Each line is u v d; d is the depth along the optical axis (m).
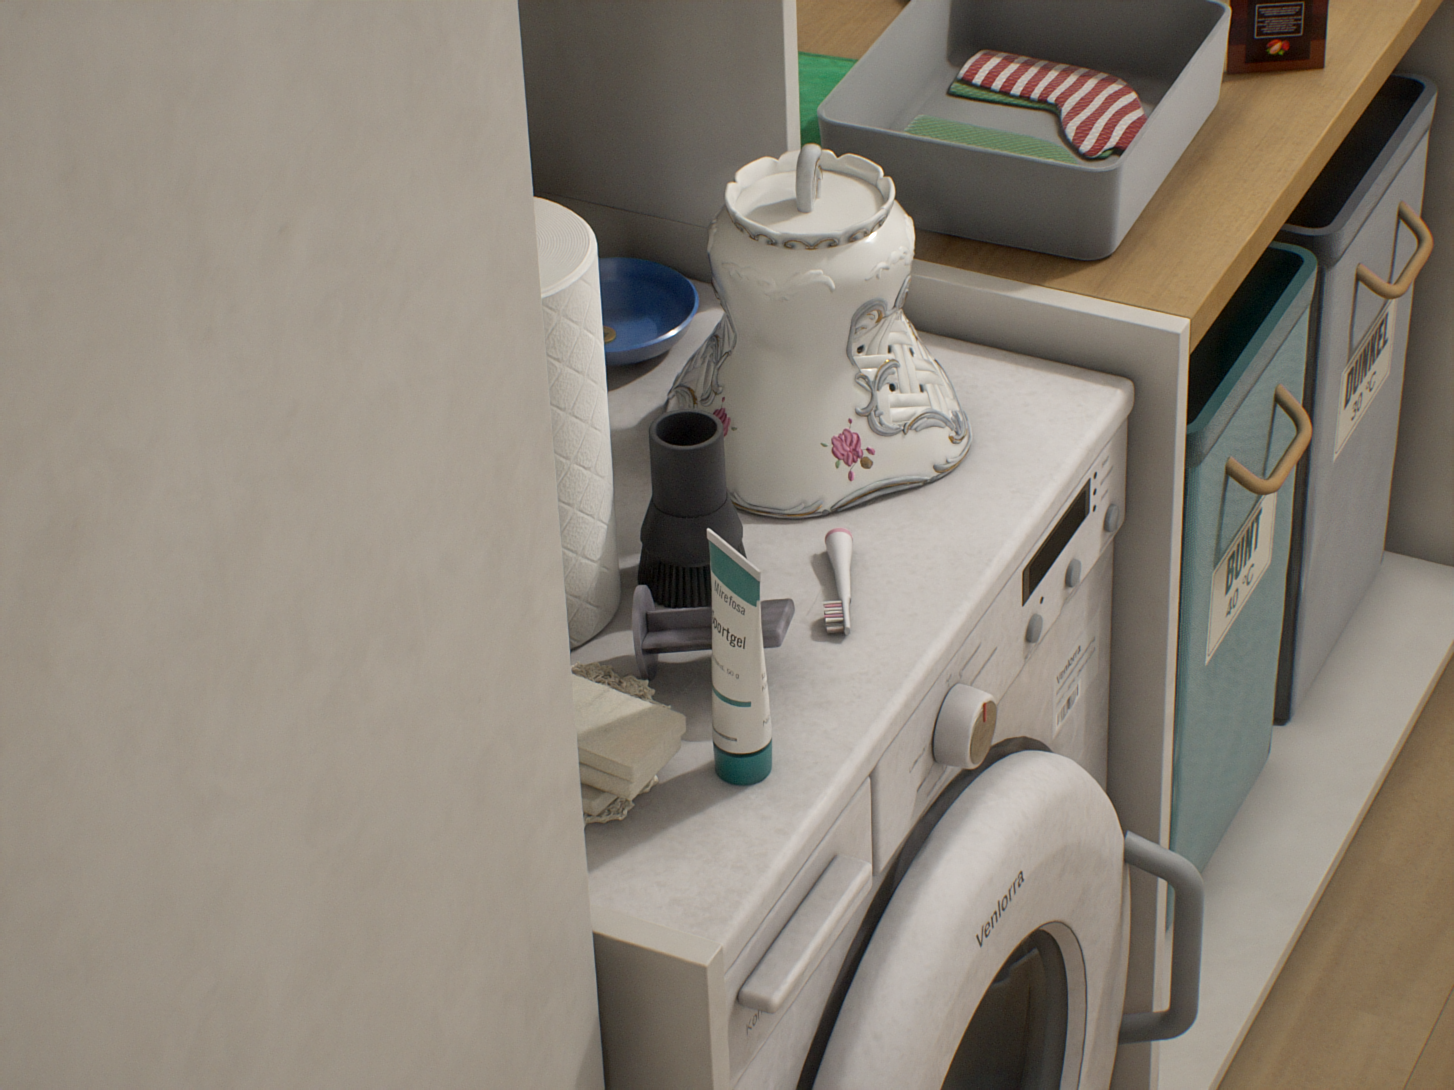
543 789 1.586
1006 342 2.218
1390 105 3.068
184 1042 1.349
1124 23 2.386
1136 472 2.227
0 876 1.209
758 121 2.212
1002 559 2.037
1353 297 2.957
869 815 1.937
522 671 1.539
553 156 2.300
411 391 1.391
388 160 1.333
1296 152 2.326
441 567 1.448
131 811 1.276
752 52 2.186
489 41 1.382
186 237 1.222
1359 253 2.937
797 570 2.032
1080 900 2.205
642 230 2.300
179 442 1.248
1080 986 2.266
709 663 1.965
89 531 1.210
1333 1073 2.889
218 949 1.356
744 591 1.811
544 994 1.638
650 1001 1.718
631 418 2.165
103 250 1.178
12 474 1.161
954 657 2.009
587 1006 1.686
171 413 1.239
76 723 1.230
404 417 1.391
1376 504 3.227
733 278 2.038
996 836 2.053
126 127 1.174
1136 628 2.294
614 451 2.136
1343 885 3.073
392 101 1.326
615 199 2.296
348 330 1.336
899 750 1.959
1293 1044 2.918
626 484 2.108
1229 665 2.886
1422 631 3.246
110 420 1.205
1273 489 2.734
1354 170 3.116
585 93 2.261
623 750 1.828
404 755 1.457
